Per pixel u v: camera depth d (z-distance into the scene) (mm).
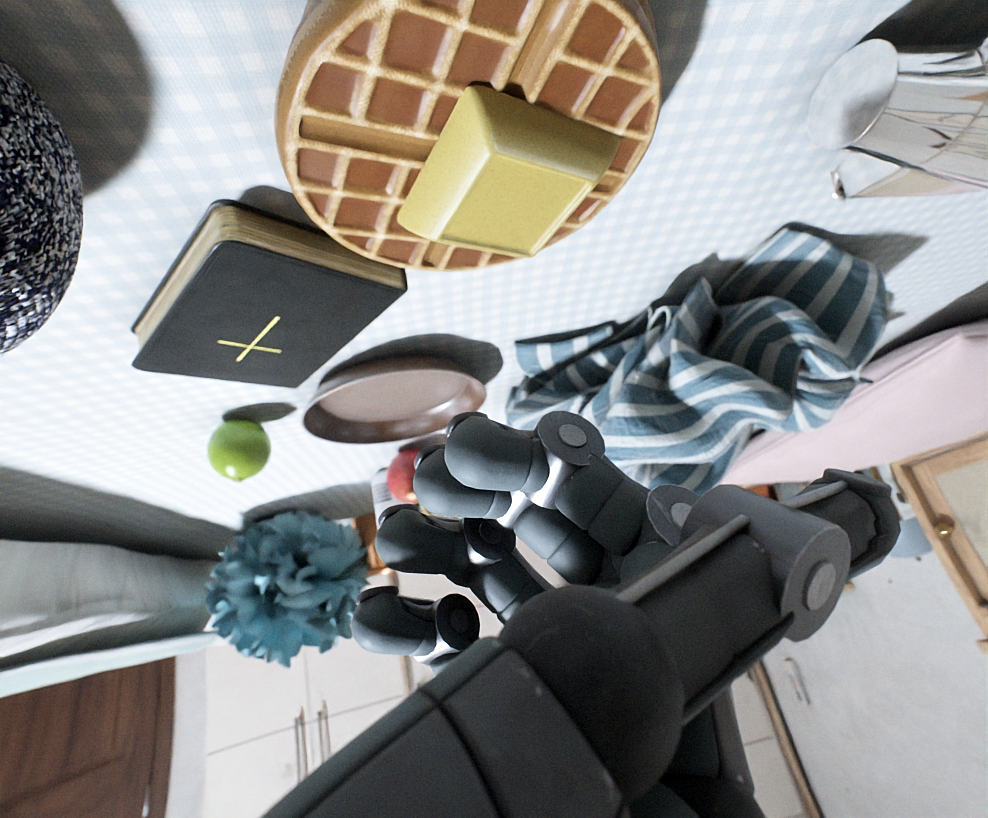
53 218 233
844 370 518
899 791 2067
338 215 289
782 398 512
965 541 1339
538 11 216
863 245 548
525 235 308
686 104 331
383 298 384
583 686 70
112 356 424
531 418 596
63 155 248
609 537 127
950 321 830
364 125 242
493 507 146
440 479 139
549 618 77
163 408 512
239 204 318
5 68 235
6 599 606
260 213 327
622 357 558
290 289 352
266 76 259
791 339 512
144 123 267
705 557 92
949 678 1726
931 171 357
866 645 2020
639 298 529
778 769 2631
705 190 410
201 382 484
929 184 387
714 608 86
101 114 261
